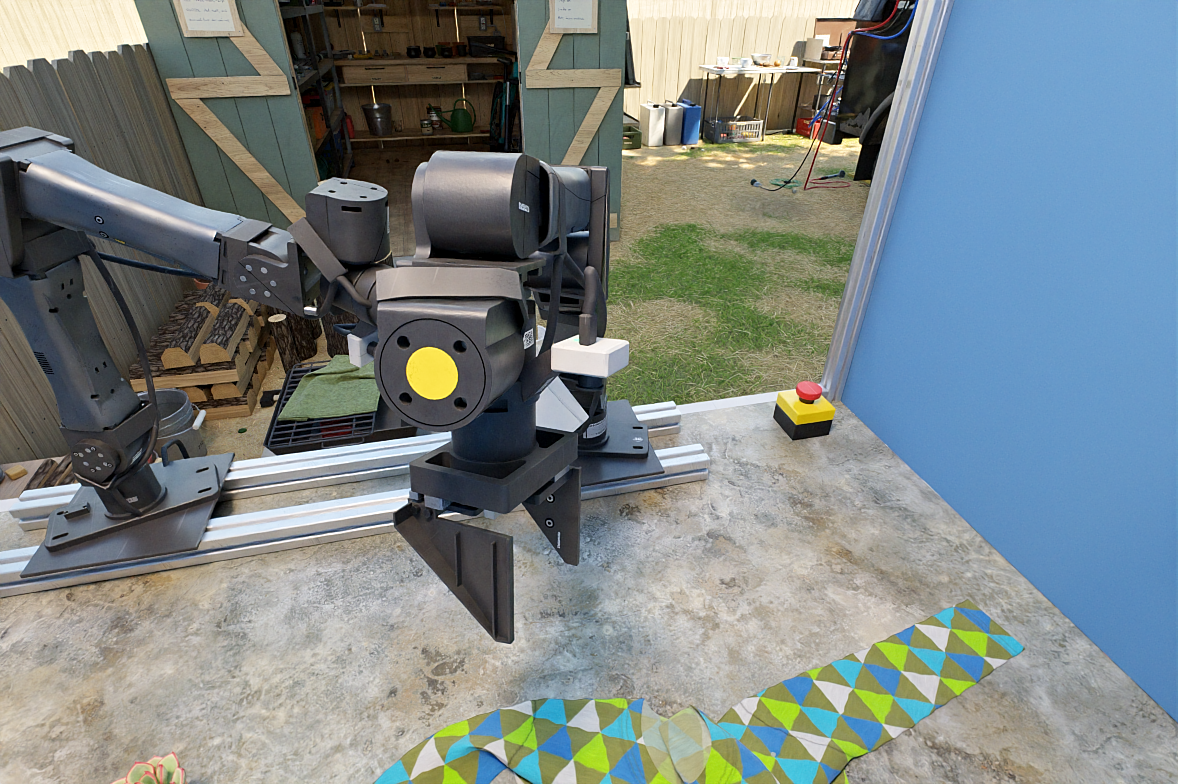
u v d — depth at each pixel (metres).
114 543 0.740
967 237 0.775
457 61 5.554
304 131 3.272
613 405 0.990
